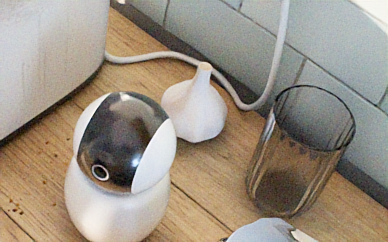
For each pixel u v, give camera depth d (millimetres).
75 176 454
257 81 618
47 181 530
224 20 605
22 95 515
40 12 471
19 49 476
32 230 498
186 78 634
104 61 629
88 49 559
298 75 583
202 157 575
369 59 521
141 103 427
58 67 534
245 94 651
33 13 465
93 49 569
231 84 657
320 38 543
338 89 559
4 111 507
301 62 571
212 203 546
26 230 498
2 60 467
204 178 561
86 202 449
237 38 606
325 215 558
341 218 559
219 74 637
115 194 472
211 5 605
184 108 555
